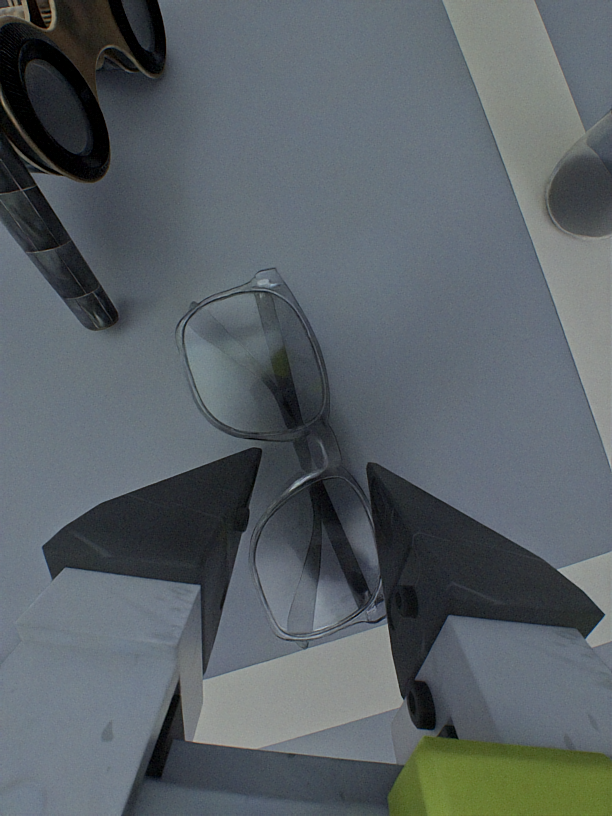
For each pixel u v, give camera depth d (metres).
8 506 0.114
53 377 0.113
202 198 0.110
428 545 0.054
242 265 0.110
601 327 0.103
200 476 0.071
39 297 0.113
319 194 0.108
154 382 0.111
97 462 0.112
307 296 0.108
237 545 0.073
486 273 0.106
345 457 0.108
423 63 0.106
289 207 0.109
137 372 0.111
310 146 0.108
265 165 0.109
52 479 0.113
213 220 0.110
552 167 0.104
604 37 0.103
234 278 0.110
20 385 0.114
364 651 0.108
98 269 0.112
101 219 0.112
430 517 0.065
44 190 0.113
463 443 0.106
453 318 0.106
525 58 0.104
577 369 0.104
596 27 0.104
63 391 0.113
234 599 0.110
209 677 0.110
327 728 0.108
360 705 0.108
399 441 0.107
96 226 0.112
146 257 0.111
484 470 0.106
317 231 0.108
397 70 0.107
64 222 0.113
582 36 0.104
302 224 0.109
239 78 0.109
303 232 0.108
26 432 0.114
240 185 0.110
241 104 0.109
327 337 0.108
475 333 0.106
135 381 0.111
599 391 0.103
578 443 0.104
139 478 0.112
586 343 0.104
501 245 0.105
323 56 0.108
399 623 0.059
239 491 0.067
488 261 0.106
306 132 0.108
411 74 0.107
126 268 0.112
